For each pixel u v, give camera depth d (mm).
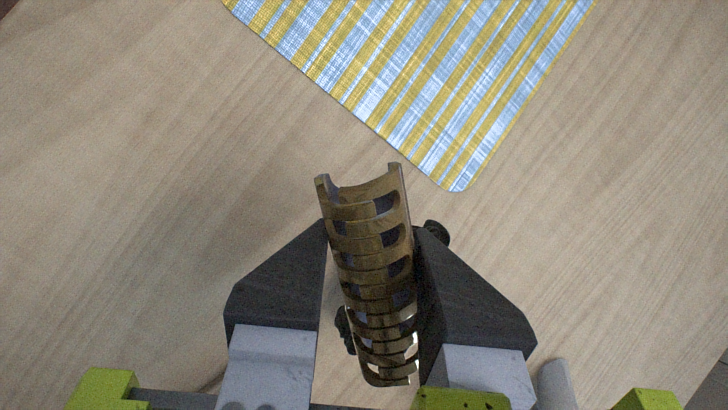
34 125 275
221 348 340
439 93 359
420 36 345
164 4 285
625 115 430
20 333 293
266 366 111
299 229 343
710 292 524
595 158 428
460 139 373
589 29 398
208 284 328
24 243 285
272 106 319
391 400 402
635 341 496
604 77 413
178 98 298
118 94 286
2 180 274
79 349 307
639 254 473
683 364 533
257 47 309
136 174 298
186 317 327
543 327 446
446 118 365
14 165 275
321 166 340
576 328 462
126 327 315
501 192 399
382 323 155
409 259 155
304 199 340
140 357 322
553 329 451
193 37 294
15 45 264
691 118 461
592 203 437
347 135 342
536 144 402
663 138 453
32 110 273
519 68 380
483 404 99
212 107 306
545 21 379
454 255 153
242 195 324
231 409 102
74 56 275
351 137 343
